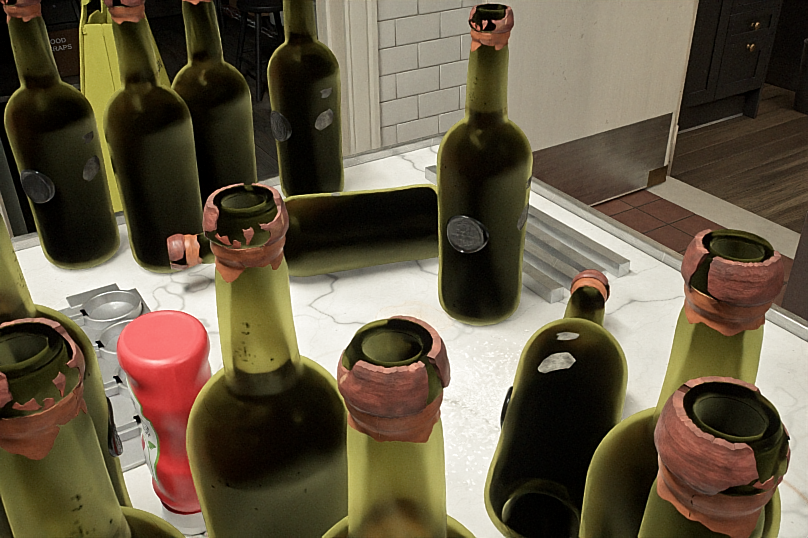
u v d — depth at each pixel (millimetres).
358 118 2298
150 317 497
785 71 4077
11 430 242
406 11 2247
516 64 2439
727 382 226
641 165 2989
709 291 290
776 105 3894
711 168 3247
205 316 770
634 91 2790
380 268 845
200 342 475
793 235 2741
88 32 2135
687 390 227
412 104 2397
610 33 2603
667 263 847
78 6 3794
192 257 781
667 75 2850
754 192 3049
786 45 4032
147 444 502
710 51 3362
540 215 913
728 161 3307
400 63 2311
